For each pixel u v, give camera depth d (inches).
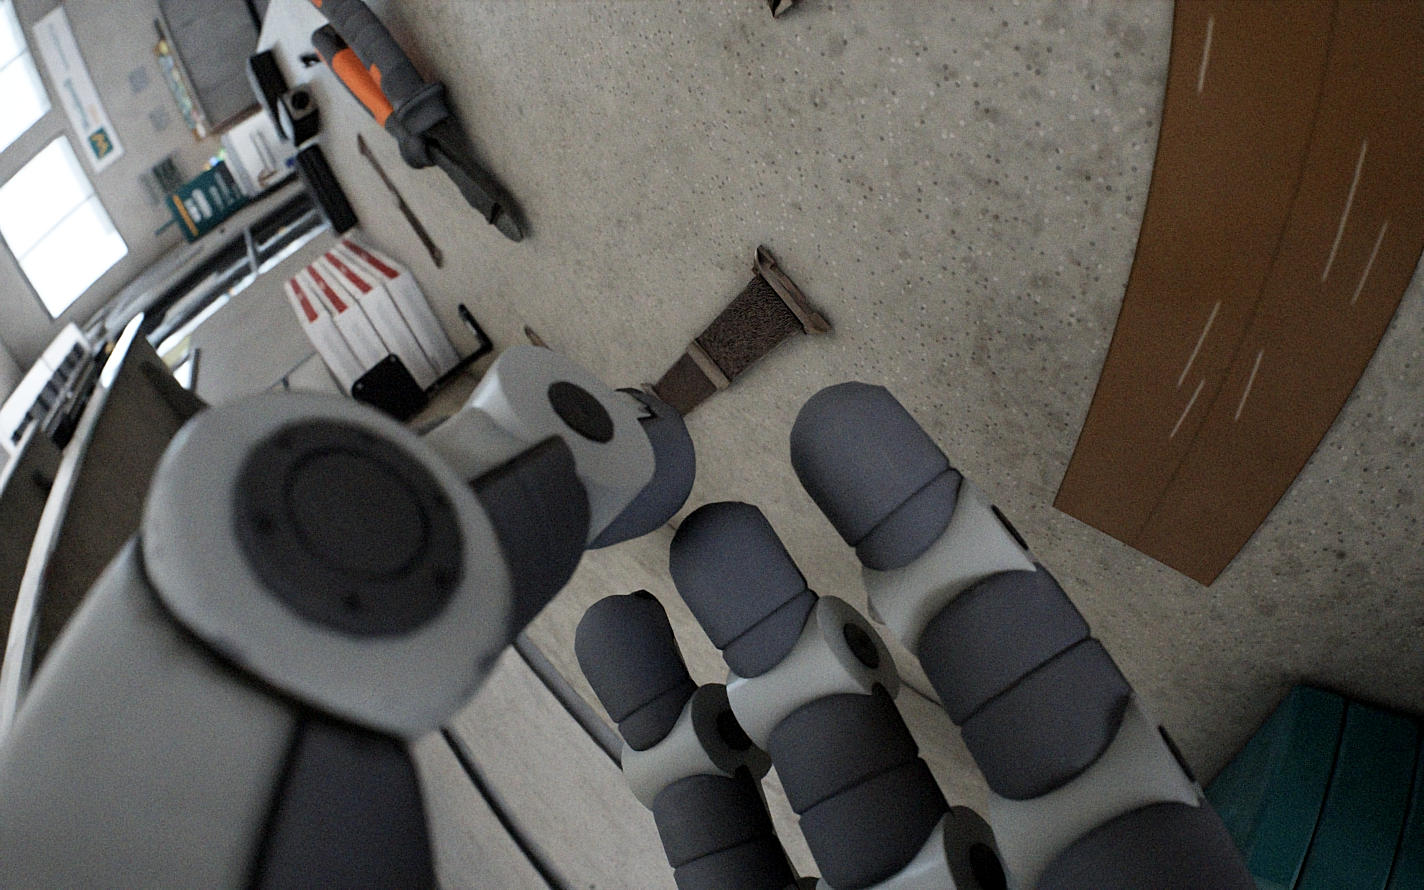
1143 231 3.12
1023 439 5.11
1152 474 4.14
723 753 3.61
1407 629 2.45
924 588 2.97
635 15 5.01
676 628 13.39
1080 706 2.18
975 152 3.73
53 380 58.65
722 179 5.83
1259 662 4.05
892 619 3.04
